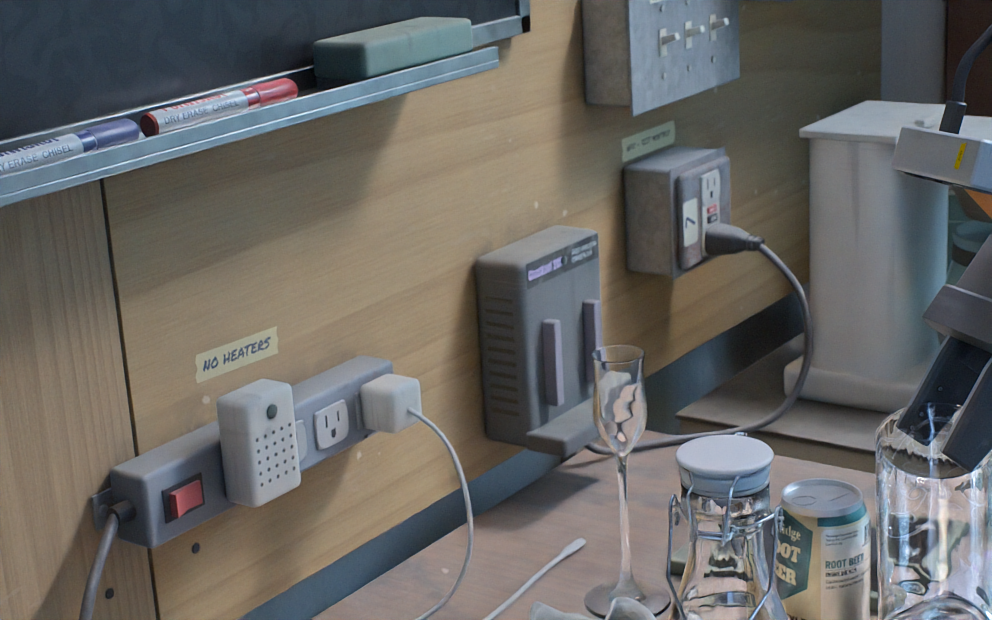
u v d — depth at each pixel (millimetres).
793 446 1612
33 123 1019
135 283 1121
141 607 1163
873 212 1601
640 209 1601
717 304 1795
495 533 1433
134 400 1133
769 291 1892
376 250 1321
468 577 1357
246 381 1220
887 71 2199
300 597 1362
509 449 1508
